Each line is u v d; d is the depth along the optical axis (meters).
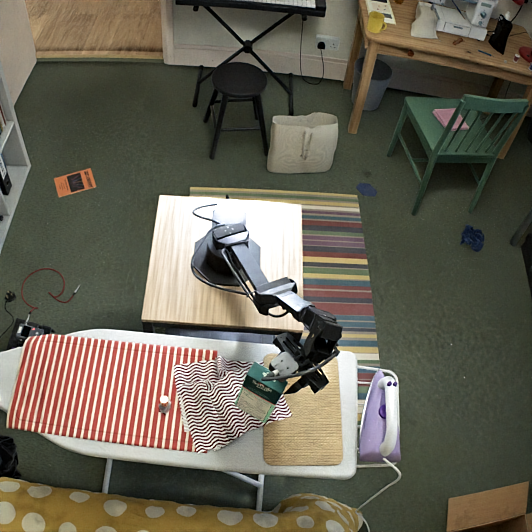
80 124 3.368
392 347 2.651
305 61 3.498
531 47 2.764
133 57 3.693
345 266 2.863
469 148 2.641
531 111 3.469
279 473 1.506
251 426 1.561
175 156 3.226
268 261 1.824
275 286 1.473
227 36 3.421
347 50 3.386
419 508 2.276
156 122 3.366
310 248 2.914
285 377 1.157
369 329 2.692
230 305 1.748
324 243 2.930
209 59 3.581
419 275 2.846
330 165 3.129
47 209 3.047
